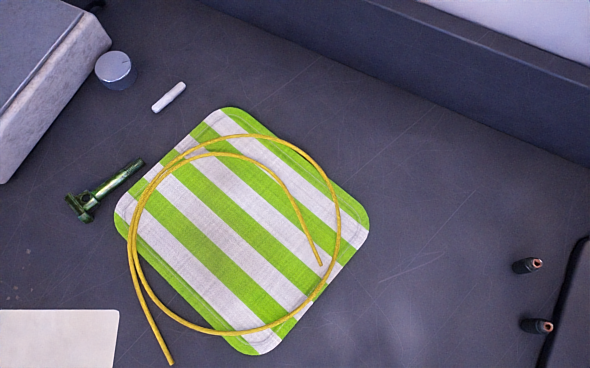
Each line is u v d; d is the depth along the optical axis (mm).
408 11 310
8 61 346
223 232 341
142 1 431
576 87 289
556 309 317
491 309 321
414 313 321
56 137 378
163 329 320
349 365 309
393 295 326
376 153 368
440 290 326
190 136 372
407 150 368
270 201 350
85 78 391
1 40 353
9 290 332
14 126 340
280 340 312
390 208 350
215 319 318
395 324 318
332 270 329
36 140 367
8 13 363
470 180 358
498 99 338
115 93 393
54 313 324
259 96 390
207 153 363
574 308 309
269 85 394
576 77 288
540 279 328
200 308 321
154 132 379
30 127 355
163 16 424
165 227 344
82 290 331
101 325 321
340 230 337
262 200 350
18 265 338
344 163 365
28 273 336
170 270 331
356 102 386
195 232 342
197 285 327
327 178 353
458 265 333
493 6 289
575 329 304
